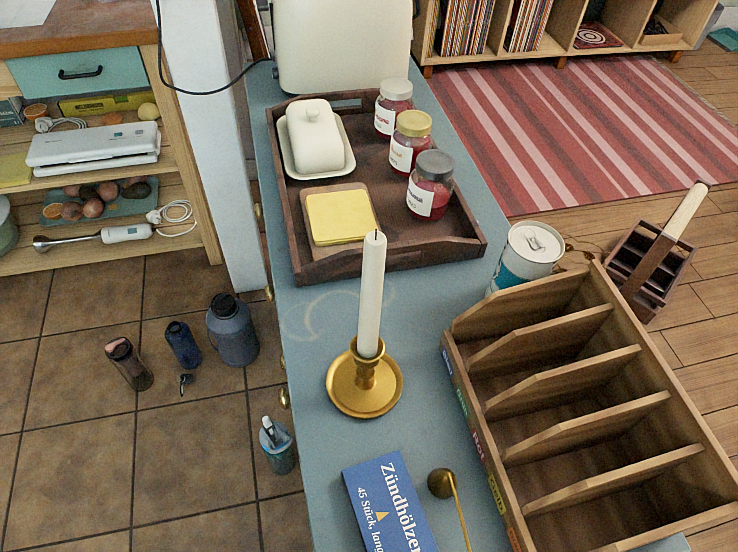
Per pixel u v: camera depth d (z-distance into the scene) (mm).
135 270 1732
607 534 473
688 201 1539
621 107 2563
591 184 2139
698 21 2767
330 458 518
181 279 1716
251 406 1432
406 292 663
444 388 576
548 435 447
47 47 1036
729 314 1725
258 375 1496
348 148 825
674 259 1815
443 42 2517
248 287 1674
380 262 384
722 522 1270
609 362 481
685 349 1619
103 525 1208
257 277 1643
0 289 1653
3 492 1241
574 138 2356
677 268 1806
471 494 501
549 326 504
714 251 1921
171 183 1855
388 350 605
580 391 533
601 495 477
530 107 2513
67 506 1231
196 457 1330
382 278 405
